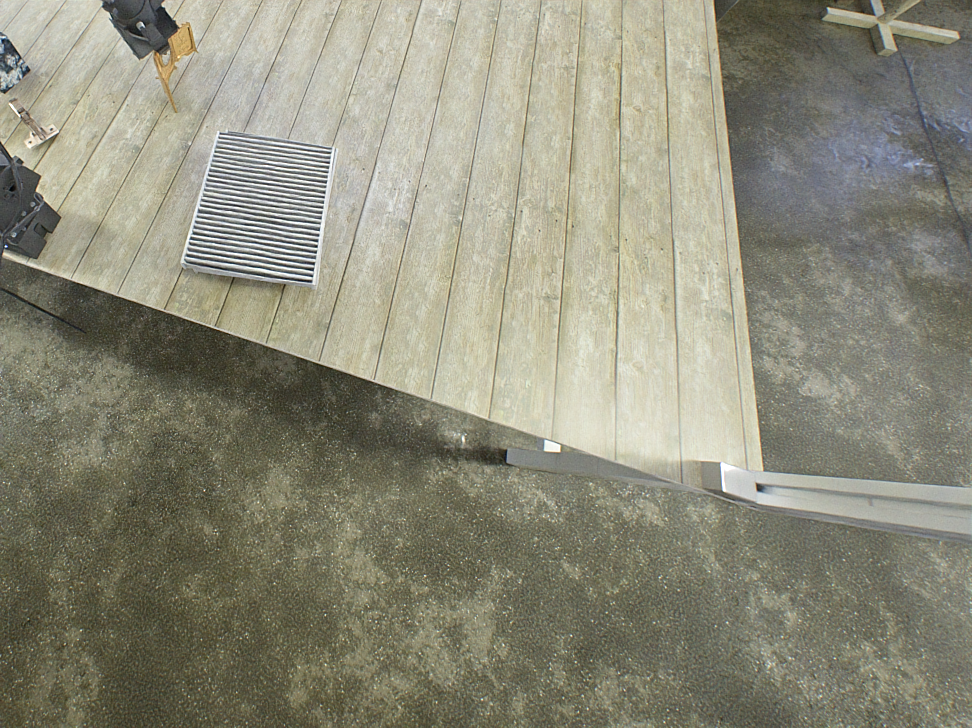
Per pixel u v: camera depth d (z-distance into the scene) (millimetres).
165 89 892
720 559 1184
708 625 1128
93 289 1517
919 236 1562
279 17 1044
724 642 1114
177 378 1393
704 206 825
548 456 1079
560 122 908
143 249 802
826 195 1634
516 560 1188
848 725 1049
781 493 584
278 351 1423
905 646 1106
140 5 758
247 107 934
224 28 1031
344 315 748
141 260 793
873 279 1499
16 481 1280
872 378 1368
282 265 710
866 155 1703
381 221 820
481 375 705
